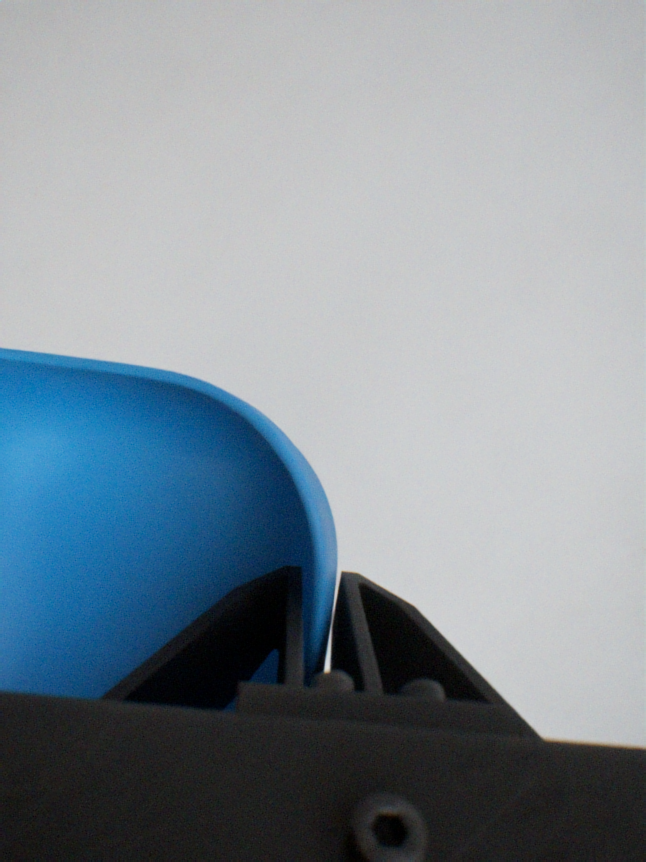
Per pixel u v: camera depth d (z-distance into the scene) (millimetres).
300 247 348
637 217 338
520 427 351
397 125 340
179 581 146
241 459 139
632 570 356
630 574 356
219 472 142
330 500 360
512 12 332
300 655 84
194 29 340
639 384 346
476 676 94
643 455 350
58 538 153
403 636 105
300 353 353
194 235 350
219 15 339
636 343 344
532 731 87
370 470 357
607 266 341
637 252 340
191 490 145
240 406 101
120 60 343
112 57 343
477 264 344
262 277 350
